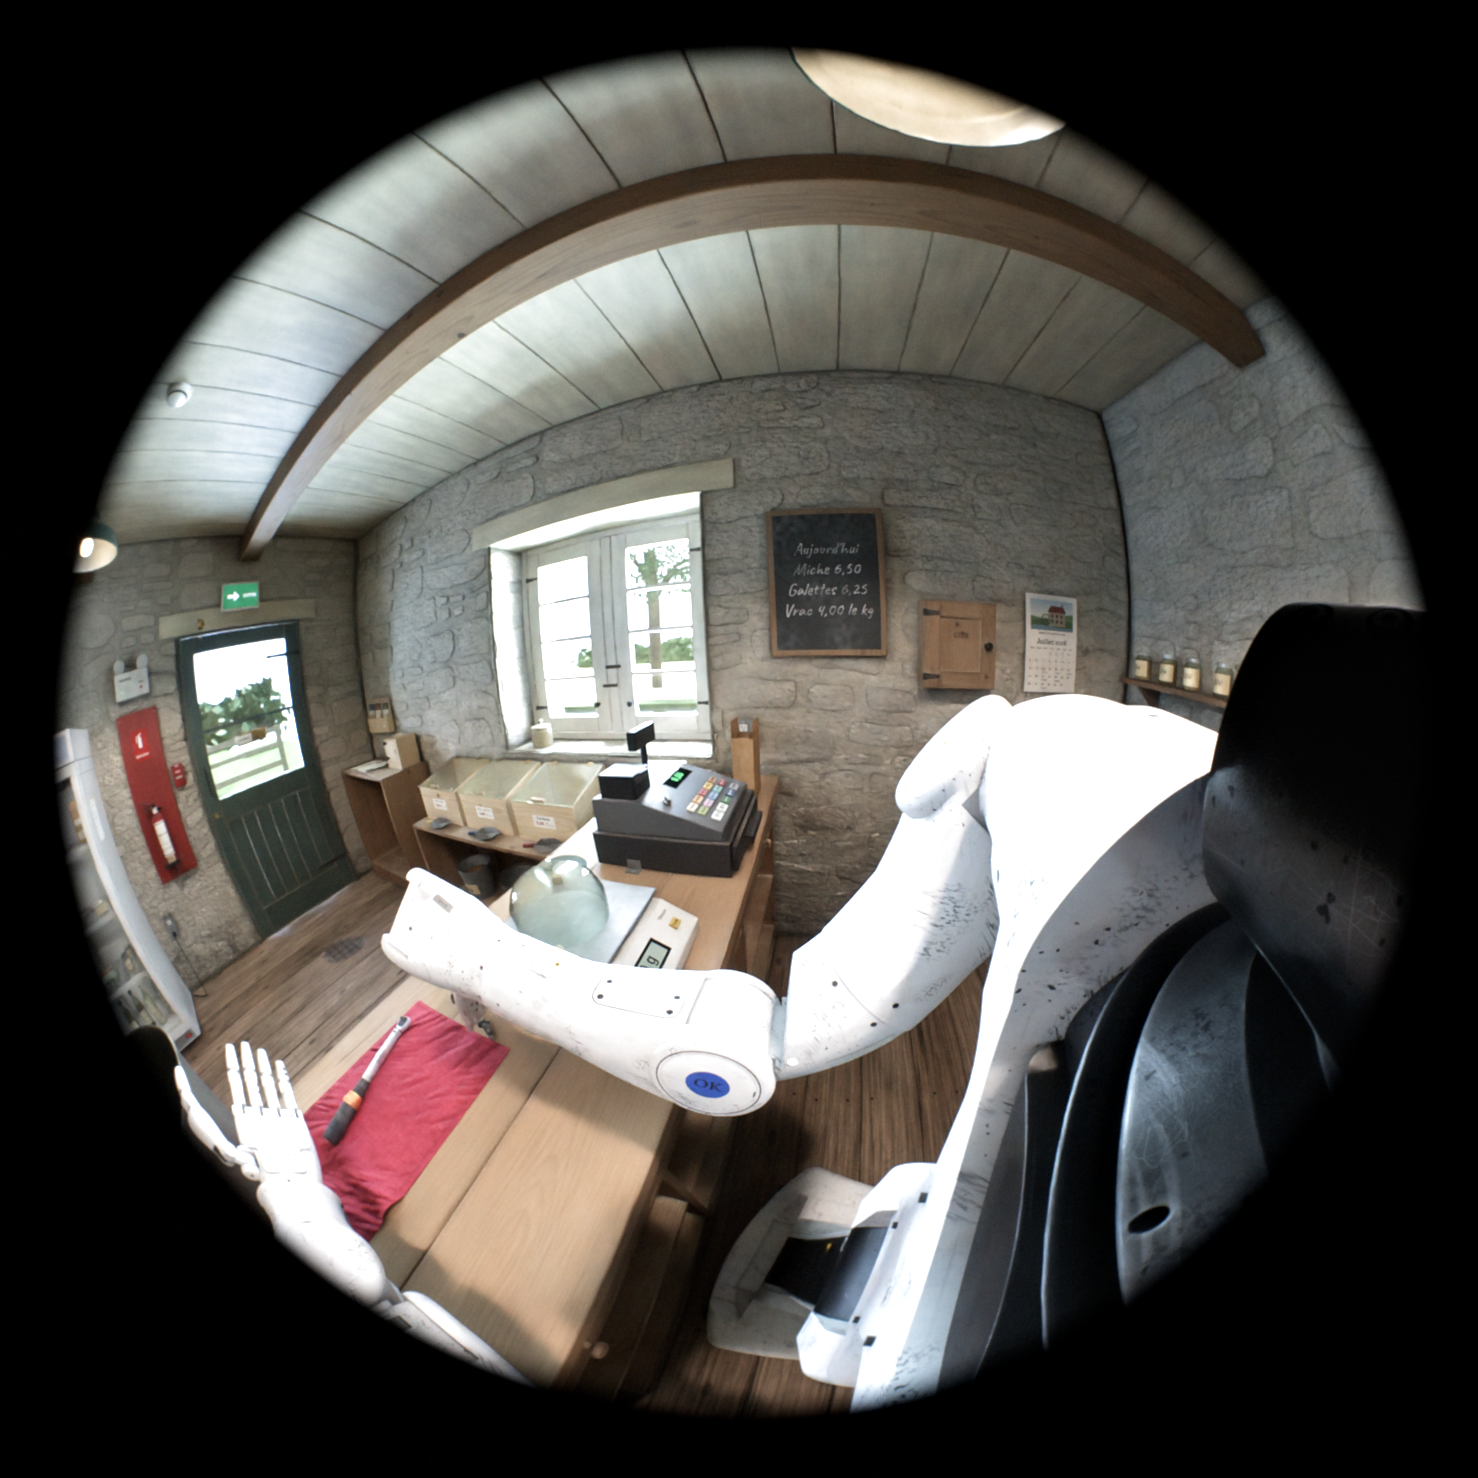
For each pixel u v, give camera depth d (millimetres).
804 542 1383
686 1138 572
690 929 681
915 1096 879
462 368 778
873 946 186
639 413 1362
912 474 1252
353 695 2047
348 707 1999
